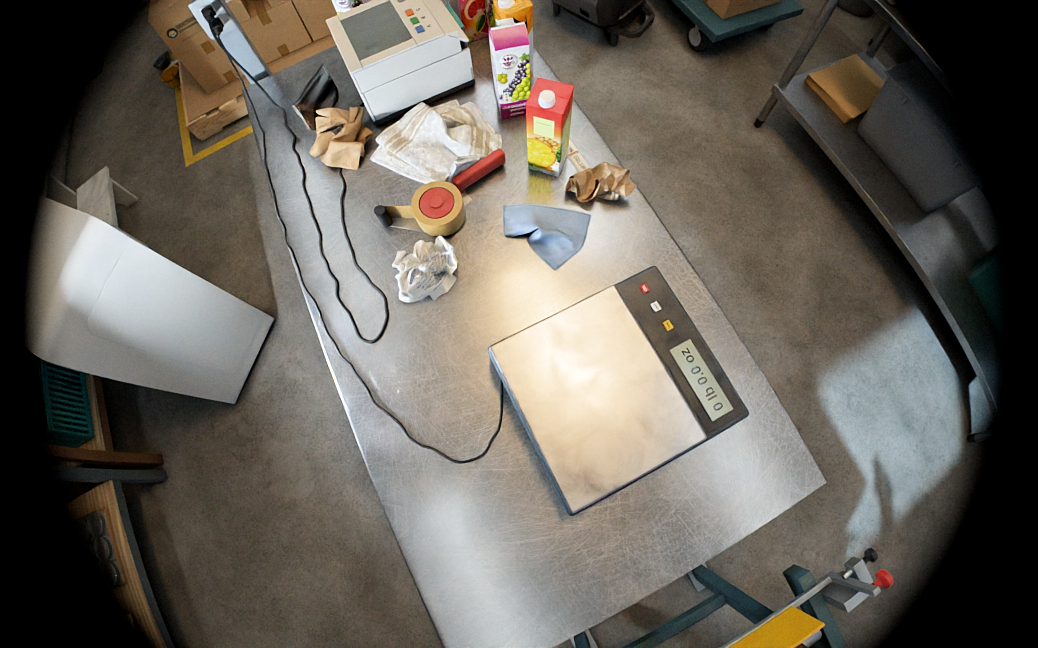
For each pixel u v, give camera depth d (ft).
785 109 6.396
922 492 4.634
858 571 2.088
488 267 2.926
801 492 2.407
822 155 6.117
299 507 4.968
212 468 5.138
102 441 4.329
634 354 2.341
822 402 5.055
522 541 2.412
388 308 2.870
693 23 6.481
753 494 2.422
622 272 2.872
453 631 2.278
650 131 6.338
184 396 5.435
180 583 4.709
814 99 5.453
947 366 5.078
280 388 5.416
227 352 4.852
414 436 2.614
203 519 4.949
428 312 2.849
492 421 2.620
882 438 4.875
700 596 4.495
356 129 3.182
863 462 4.809
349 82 3.499
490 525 2.445
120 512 4.115
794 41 6.860
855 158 5.147
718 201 5.938
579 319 2.413
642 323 2.521
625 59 6.798
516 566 2.372
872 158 5.141
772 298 5.483
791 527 4.651
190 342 4.263
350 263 2.982
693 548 2.353
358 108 3.271
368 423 2.649
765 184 5.995
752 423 2.544
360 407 2.680
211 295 4.378
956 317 4.455
